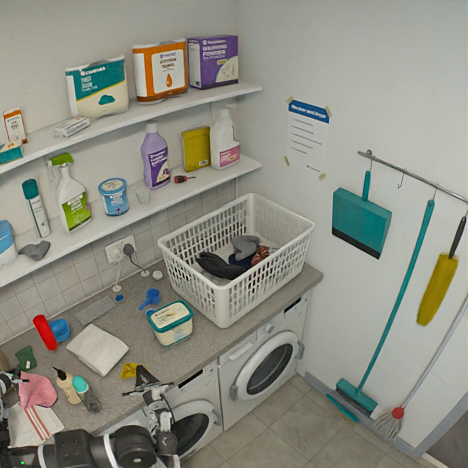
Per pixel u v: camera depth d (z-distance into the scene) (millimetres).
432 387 1437
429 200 1104
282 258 1515
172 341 1378
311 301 1900
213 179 1538
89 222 1293
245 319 1506
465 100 911
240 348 1558
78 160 1302
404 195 1242
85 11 1033
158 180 1457
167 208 1711
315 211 1629
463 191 1044
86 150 1307
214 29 1433
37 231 1202
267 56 1451
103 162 1383
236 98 1706
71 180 1167
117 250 1581
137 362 1323
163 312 1383
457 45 844
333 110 1331
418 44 947
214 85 1421
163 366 1312
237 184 1983
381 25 1012
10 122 954
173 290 1647
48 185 1254
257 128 1691
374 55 1090
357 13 1054
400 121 1133
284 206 1773
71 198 1183
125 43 1205
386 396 1710
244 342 1562
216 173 1582
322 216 1609
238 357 1532
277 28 1341
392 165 1193
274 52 1413
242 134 1788
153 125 1340
